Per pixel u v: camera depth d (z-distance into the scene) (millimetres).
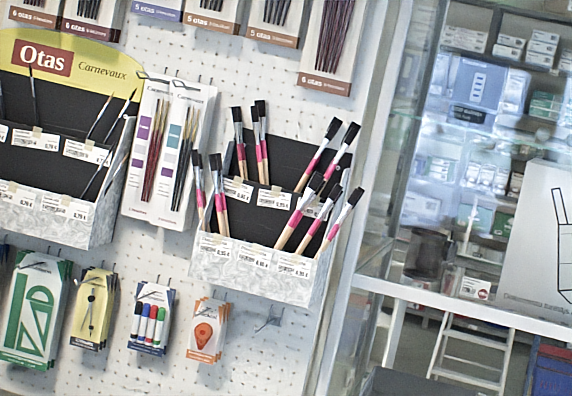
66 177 2365
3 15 2461
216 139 2375
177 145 2326
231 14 2301
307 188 2237
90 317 2379
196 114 2313
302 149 2341
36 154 2374
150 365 2425
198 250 2263
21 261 2404
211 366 2402
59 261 2409
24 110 2439
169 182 2336
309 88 2337
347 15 2268
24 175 2381
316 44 2295
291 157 2346
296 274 2231
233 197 2306
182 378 2414
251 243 2306
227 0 2300
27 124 2439
